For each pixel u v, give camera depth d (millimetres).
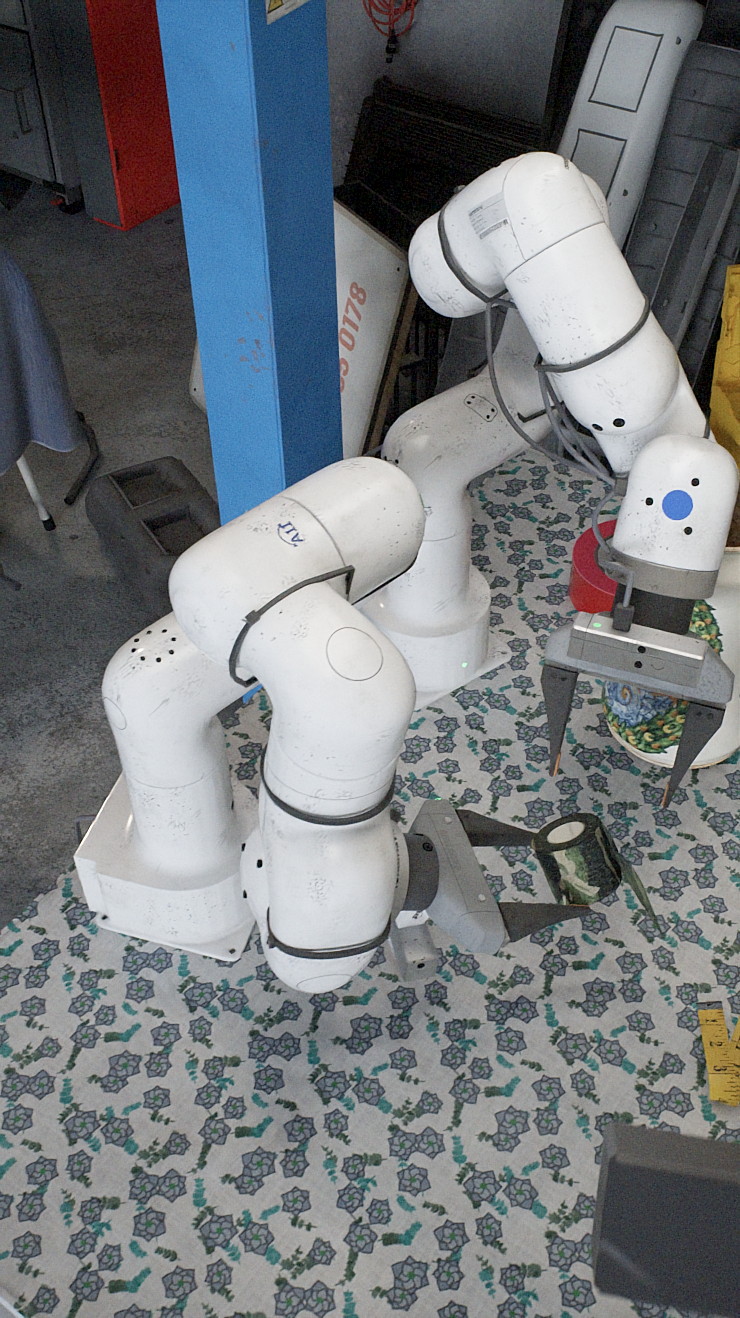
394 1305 859
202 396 3154
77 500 2939
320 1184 918
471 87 3518
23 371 2509
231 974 1040
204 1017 1013
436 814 982
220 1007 1019
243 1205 908
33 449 3084
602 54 2705
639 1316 852
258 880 876
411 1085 970
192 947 1053
